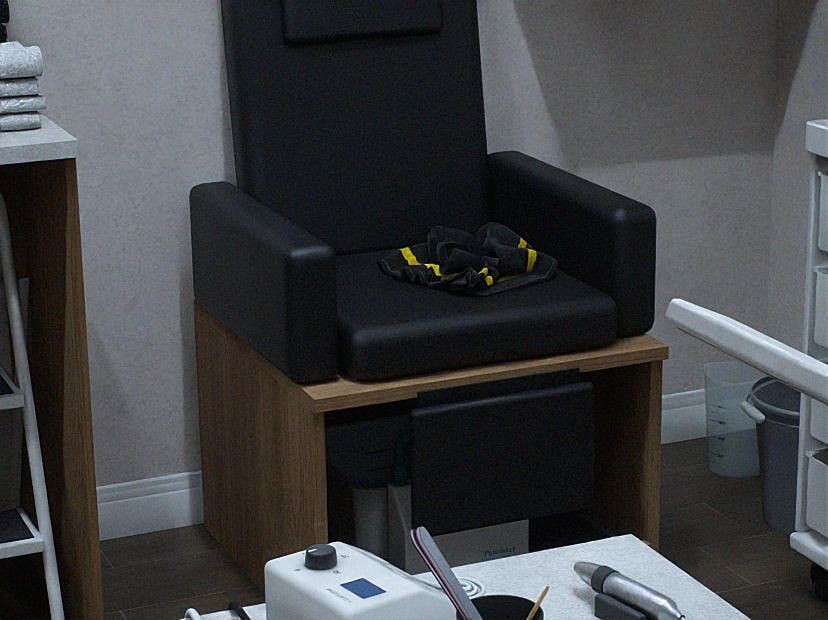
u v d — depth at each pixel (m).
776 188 4.352
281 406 3.455
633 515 3.690
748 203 4.354
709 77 4.235
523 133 4.095
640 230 3.529
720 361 4.429
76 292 3.247
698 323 1.150
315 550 1.763
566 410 3.449
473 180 3.907
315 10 3.727
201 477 3.994
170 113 3.789
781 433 3.837
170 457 3.967
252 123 3.727
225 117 3.834
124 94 3.745
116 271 3.826
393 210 3.848
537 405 3.424
